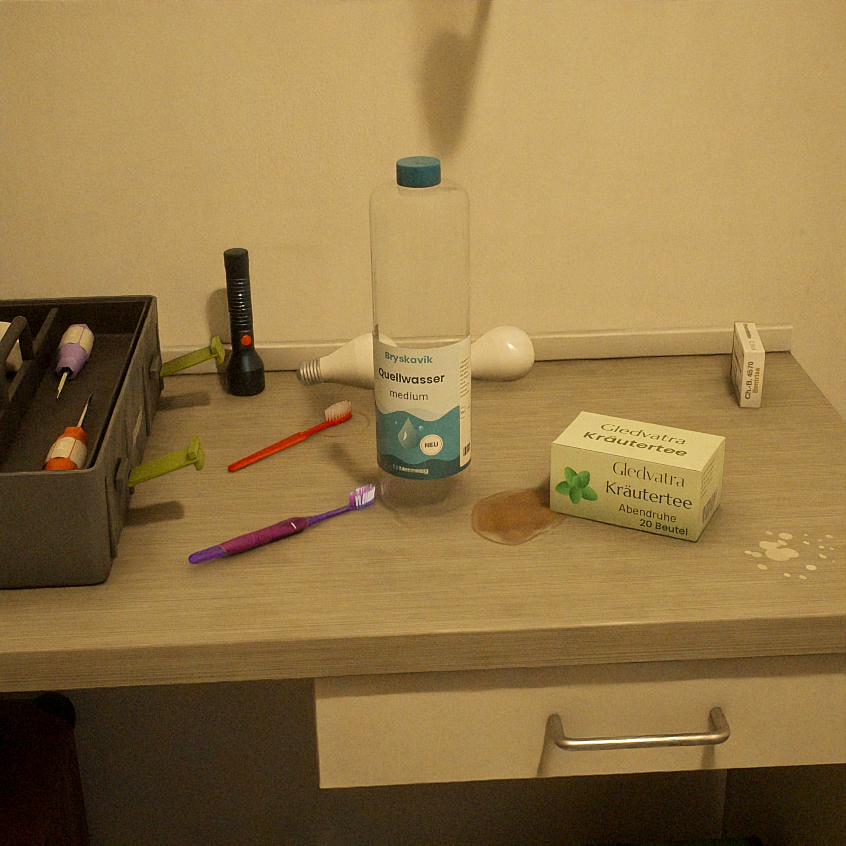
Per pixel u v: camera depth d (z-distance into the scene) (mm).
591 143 1436
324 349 1498
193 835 1781
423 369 1146
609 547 1153
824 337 1541
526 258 1484
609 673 1084
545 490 1246
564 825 1807
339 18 1371
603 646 1059
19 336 1276
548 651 1058
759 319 1528
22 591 1107
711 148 1445
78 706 1690
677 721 1107
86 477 1066
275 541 1172
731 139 1443
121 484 1141
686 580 1104
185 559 1148
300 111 1407
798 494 1231
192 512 1221
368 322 1505
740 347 1403
